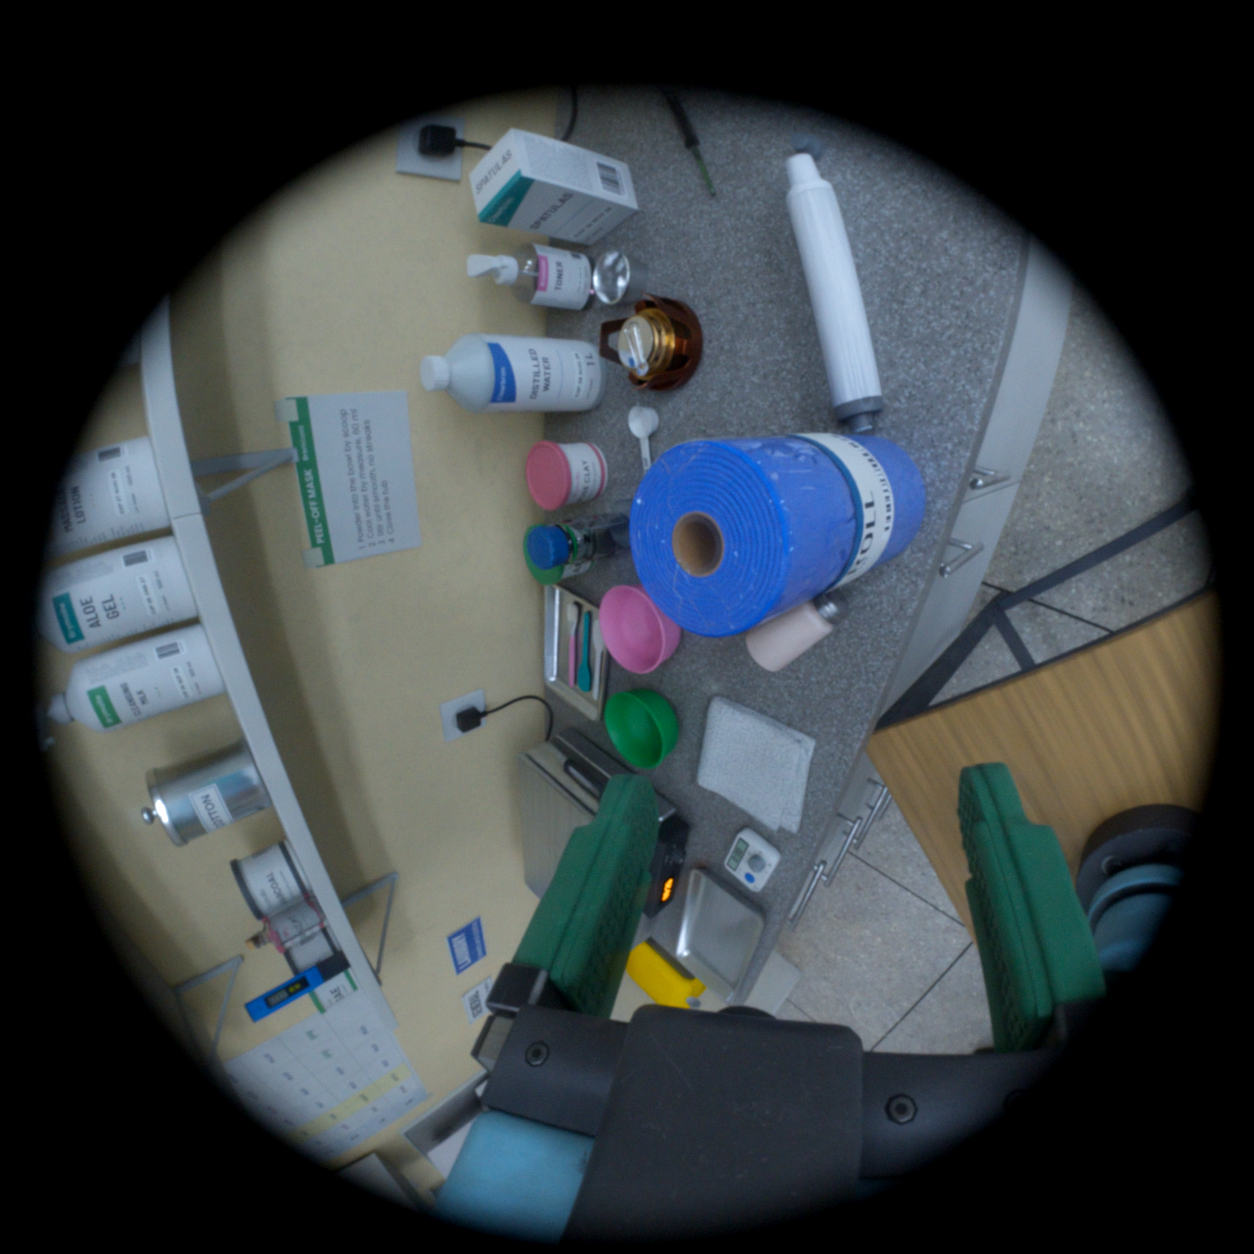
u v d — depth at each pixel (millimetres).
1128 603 952
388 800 885
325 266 493
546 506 700
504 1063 87
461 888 1138
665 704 735
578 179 472
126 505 374
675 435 606
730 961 875
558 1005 113
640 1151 53
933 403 406
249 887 601
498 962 1401
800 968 2053
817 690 583
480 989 1391
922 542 452
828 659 560
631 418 621
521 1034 91
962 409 392
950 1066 67
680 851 798
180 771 512
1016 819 111
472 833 1085
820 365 461
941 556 469
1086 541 979
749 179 435
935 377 397
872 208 376
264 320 478
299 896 658
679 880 906
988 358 364
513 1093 81
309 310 505
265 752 477
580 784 845
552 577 747
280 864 631
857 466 349
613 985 129
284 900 633
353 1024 1066
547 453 665
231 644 416
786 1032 62
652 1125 56
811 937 1950
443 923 1146
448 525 747
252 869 614
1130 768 422
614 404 656
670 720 727
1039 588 971
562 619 897
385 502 665
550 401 616
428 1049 1344
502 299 650
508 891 1280
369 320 553
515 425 752
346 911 919
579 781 851
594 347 635
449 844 1048
